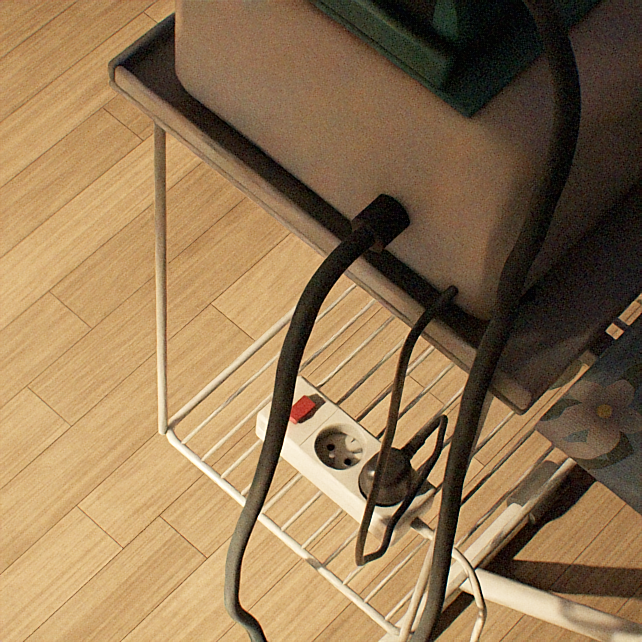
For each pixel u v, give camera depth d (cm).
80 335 197.2
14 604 181.4
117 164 208.6
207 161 105.0
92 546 185.1
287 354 98.9
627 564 188.0
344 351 198.4
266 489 118.3
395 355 198.6
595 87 88.7
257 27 94.0
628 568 187.8
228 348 197.6
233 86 100.2
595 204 98.3
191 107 106.6
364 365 197.7
